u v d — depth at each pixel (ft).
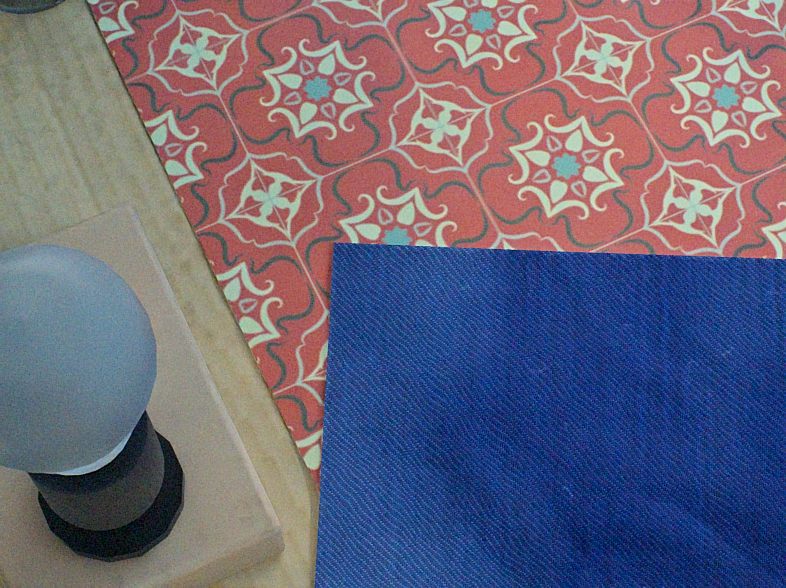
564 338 2.011
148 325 1.478
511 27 2.178
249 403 1.990
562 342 2.010
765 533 1.920
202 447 1.867
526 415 1.976
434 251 2.054
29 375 1.389
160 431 1.874
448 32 2.175
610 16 2.184
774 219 2.075
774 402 1.980
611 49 2.165
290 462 1.963
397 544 1.918
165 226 2.077
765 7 2.190
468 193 2.088
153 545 1.819
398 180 2.095
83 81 2.154
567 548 1.915
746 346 2.007
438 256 2.052
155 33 2.176
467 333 2.014
